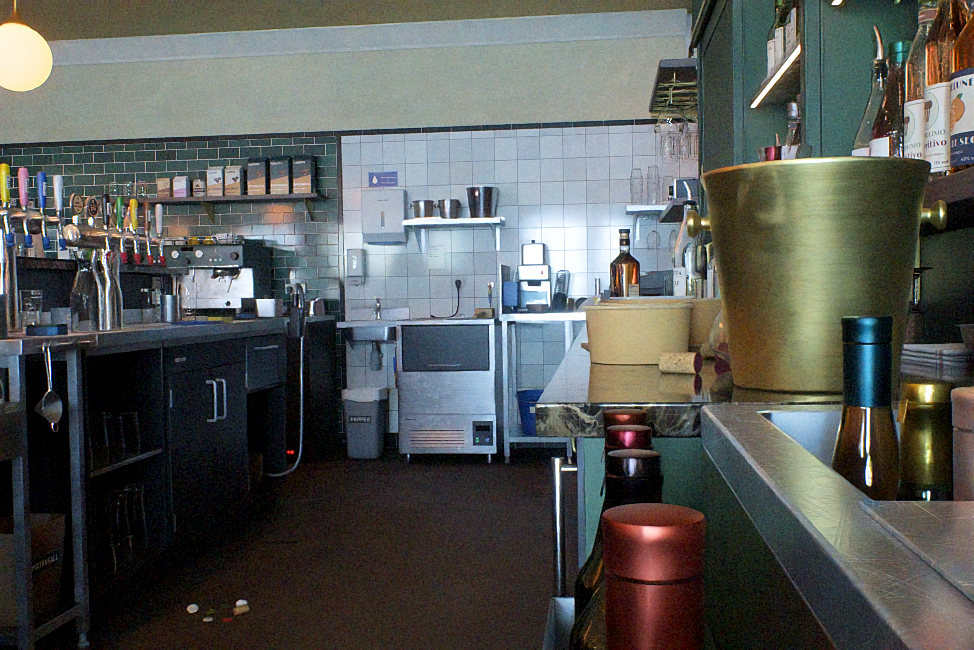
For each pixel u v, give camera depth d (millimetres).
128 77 6609
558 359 6334
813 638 367
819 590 355
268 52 6479
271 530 4212
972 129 1155
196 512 3599
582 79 6262
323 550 3862
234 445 3978
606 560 316
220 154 6547
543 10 6053
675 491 809
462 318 6067
